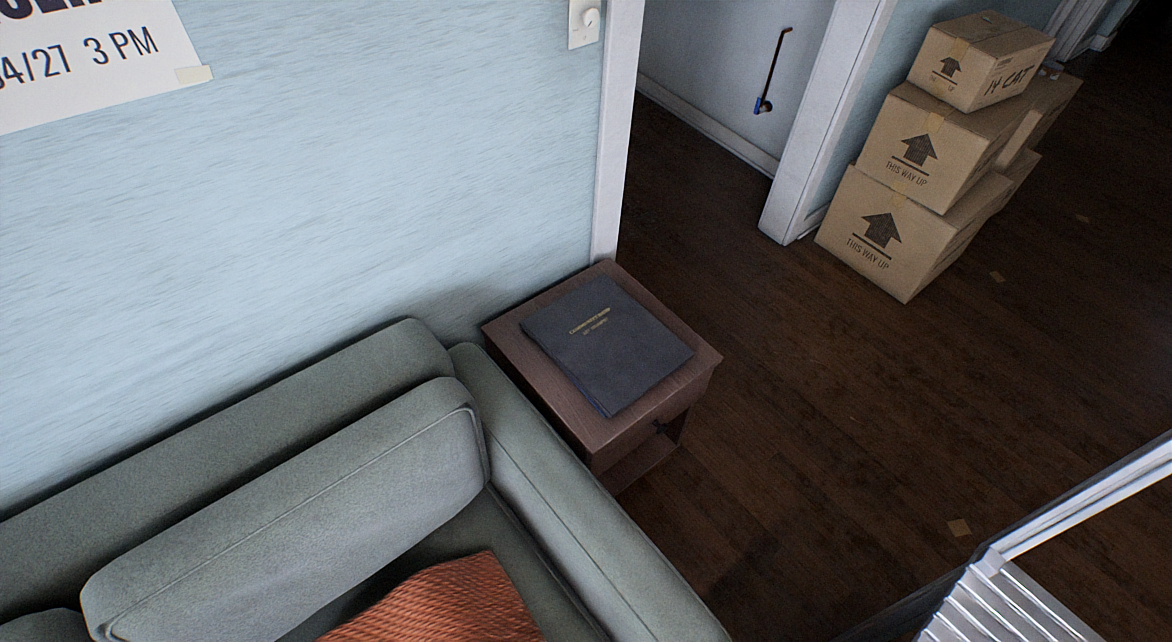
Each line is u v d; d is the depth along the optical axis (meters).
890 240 2.232
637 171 2.736
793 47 2.399
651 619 0.967
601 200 1.398
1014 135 2.262
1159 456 0.638
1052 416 2.031
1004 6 2.483
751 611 1.543
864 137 2.351
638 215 2.533
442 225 1.133
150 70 0.674
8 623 0.712
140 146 0.716
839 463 1.845
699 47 2.771
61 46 0.611
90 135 0.676
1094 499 0.727
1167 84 3.863
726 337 2.137
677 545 1.639
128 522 0.841
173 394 0.968
